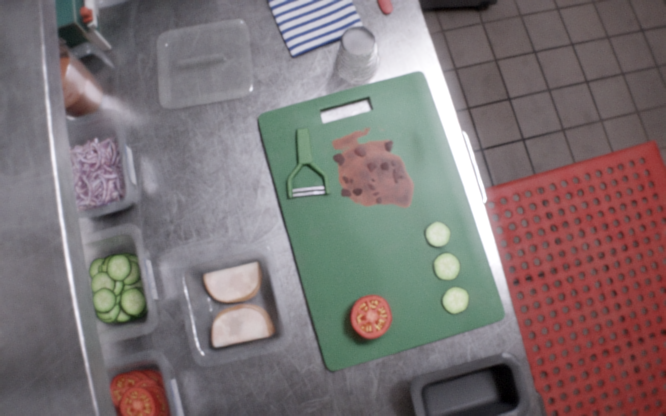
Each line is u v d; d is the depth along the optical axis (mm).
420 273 894
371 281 894
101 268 895
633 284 1781
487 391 865
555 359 1744
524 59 1942
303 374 882
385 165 928
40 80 447
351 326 882
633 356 1736
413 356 882
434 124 940
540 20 1970
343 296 891
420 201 916
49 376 400
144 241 929
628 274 1777
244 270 894
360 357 872
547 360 1734
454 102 1918
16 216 425
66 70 911
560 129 1890
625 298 1762
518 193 1840
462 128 1899
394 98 951
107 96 982
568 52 1944
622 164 1859
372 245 905
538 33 1960
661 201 1819
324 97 955
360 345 876
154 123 969
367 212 915
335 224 913
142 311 871
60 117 460
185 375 886
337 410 869
